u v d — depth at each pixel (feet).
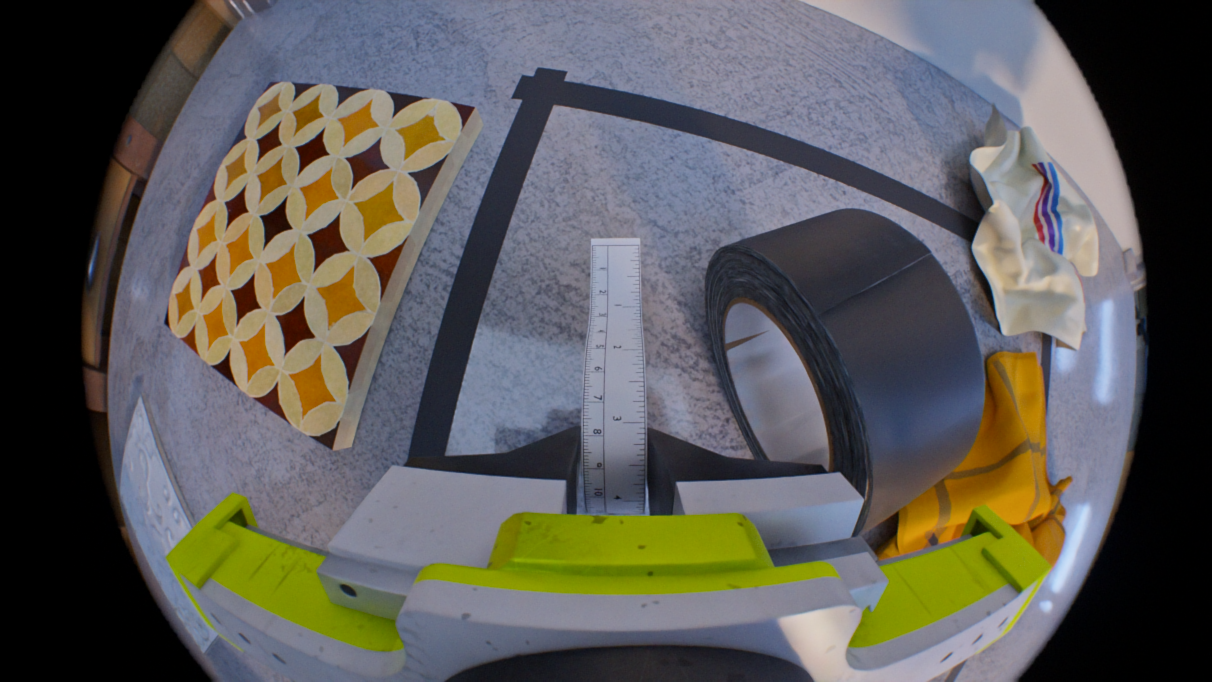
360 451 0.655
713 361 0.694
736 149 0.751
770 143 0.755
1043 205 0.688
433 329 0.689
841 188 0.748
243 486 0.630
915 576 0.193
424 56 0.772
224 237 0.637
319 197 0.651
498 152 0.737
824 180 0.749
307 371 0.607
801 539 0.236
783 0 0.827
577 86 0.762
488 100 0.754
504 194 0.724
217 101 0.764
